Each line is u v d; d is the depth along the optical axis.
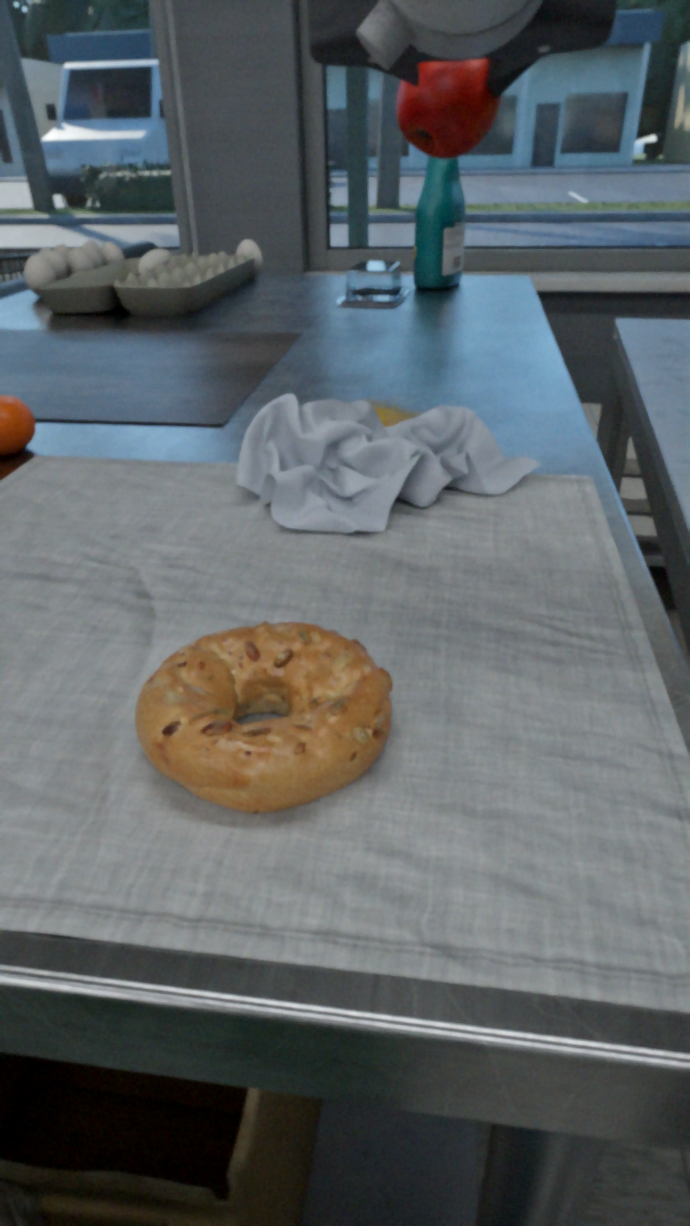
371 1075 0.198
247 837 0.237
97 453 0.539
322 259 2.029
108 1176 0.464
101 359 0.769
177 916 0.213
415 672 0.309
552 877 0.222
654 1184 0.919
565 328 1.965
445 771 0.260
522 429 0.567
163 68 1.856
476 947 0.204
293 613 0.349
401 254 1.995
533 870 0.225
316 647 0.279
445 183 1.041
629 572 0.379
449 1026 0.187
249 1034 0.196
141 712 0.255
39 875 0.226
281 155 1.853
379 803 0.248
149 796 0.252
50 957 0.204
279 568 0.387
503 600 0.356
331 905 0.216
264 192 1.901
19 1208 0.487
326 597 0.361
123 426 0.590
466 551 0.399
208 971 0.200
